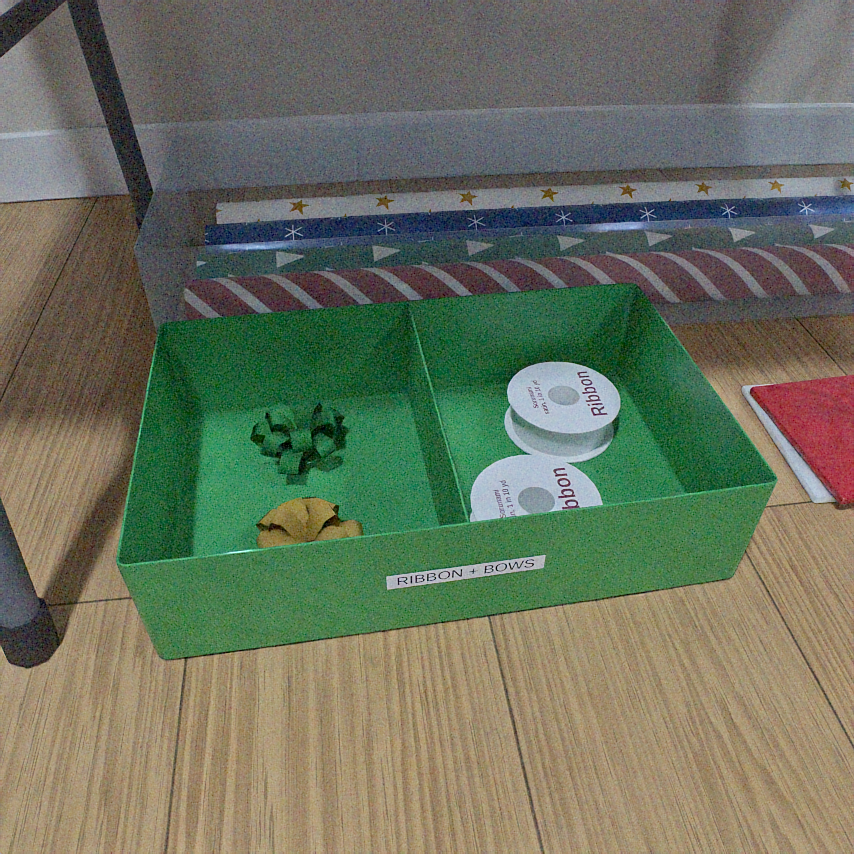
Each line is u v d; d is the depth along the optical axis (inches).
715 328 26.80
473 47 33.08
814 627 17.28
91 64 24.75
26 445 21.75
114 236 31.76
